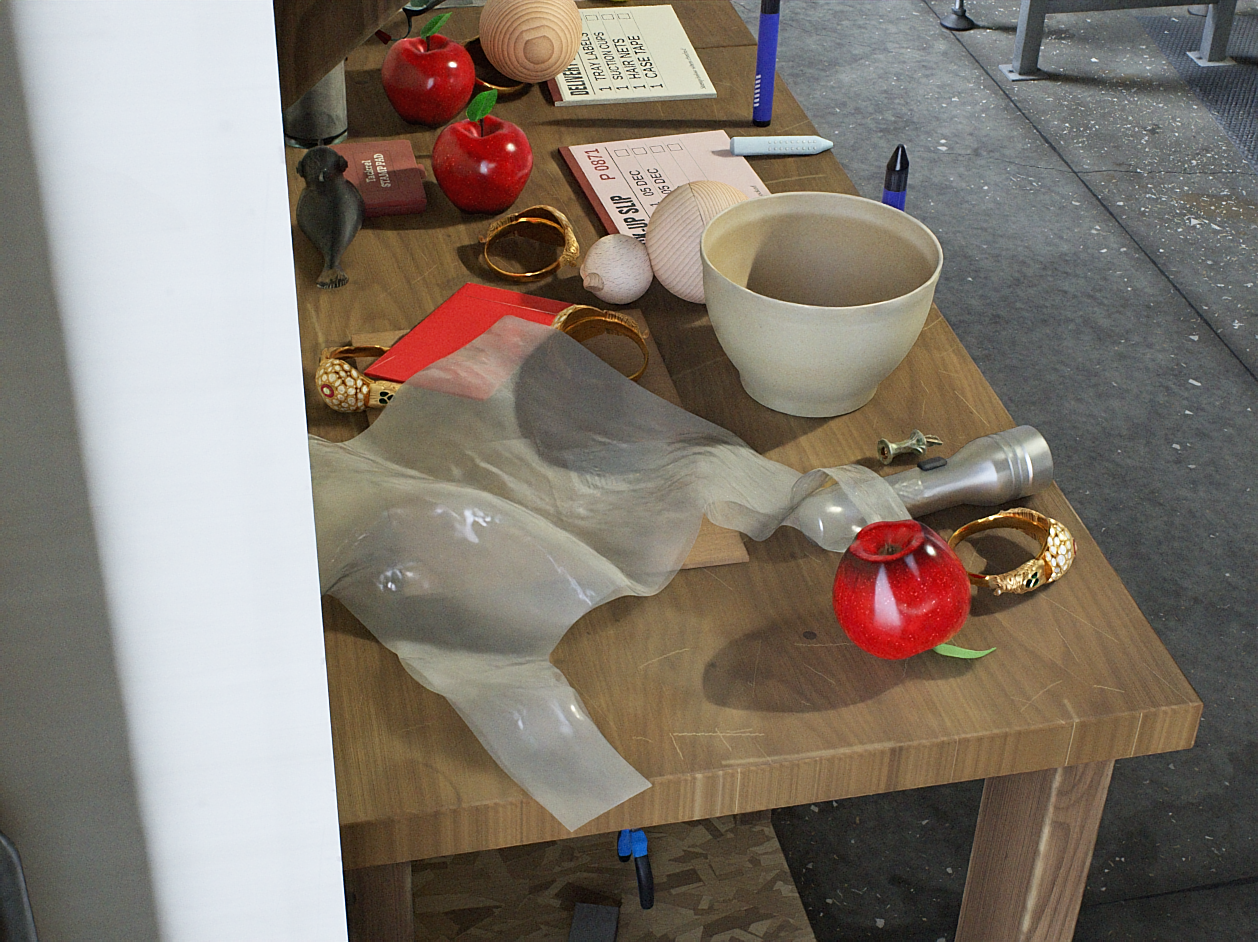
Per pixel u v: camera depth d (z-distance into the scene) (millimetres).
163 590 749
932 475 1224
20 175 640
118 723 782
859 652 1136
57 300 669
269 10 626
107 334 680
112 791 802
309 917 870
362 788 1035
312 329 1404
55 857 816
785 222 1377
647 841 1887
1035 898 1242
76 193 648
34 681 760
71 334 677
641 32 1838
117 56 624
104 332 680
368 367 1357
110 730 783
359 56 1788
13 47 615
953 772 1095
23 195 644
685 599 1170
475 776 1045
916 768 1087
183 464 718
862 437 1314
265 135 650
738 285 1260
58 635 750
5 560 725
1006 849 1272
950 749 1084
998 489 1231
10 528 717
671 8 1887
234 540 743
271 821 831
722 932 1896
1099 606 1176
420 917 1900
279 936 873
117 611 750
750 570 1195
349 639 1132
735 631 1148
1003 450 1234
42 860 815
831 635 1147
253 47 632
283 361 702
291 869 850
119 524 727
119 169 646
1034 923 1256
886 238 1363
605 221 1537
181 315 682
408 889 1111
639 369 1365
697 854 1977
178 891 843
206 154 650
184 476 721
